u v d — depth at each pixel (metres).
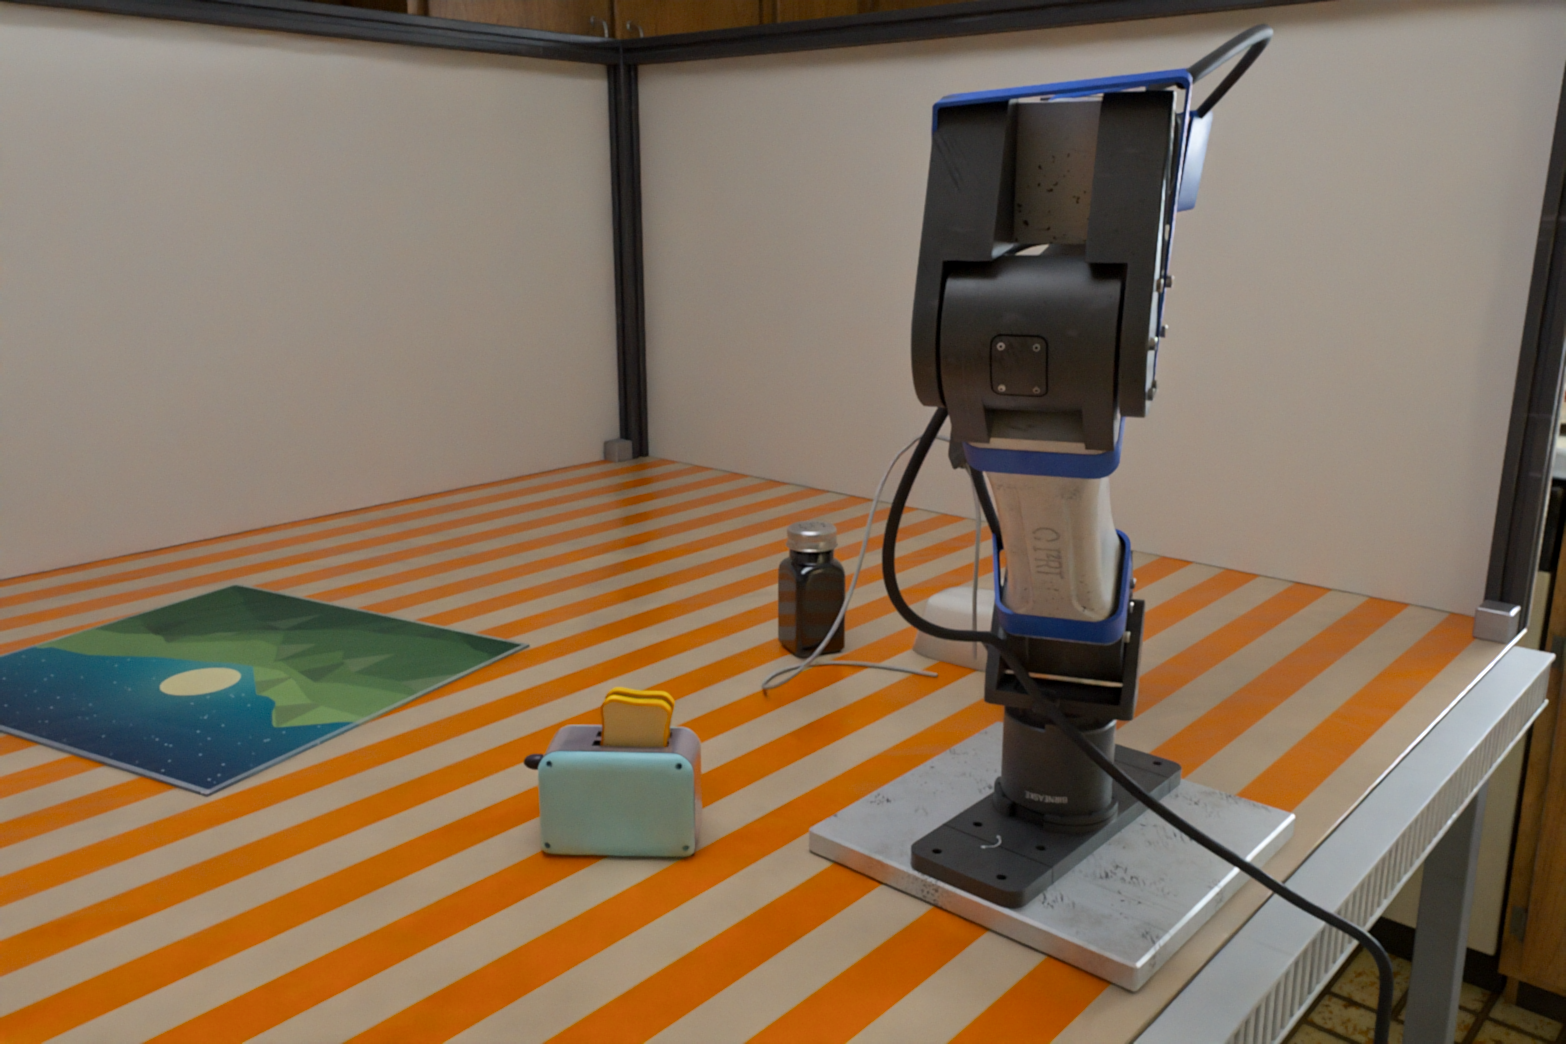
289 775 0.836
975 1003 0.603
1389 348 1.151
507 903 0.686
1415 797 0.816
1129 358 0.476
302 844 0.749
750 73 1.573
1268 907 0.690
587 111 1.682
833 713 0.932
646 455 1.821
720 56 1.586
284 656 1.041
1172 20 1.224
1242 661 1.038
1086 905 0.657
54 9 1.205
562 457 1.744
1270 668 1.023
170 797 0.807
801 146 1.543
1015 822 0.720
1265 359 1.225
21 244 1.215
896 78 1.437
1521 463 1.080
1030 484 0.562
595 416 1.777
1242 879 0.701
